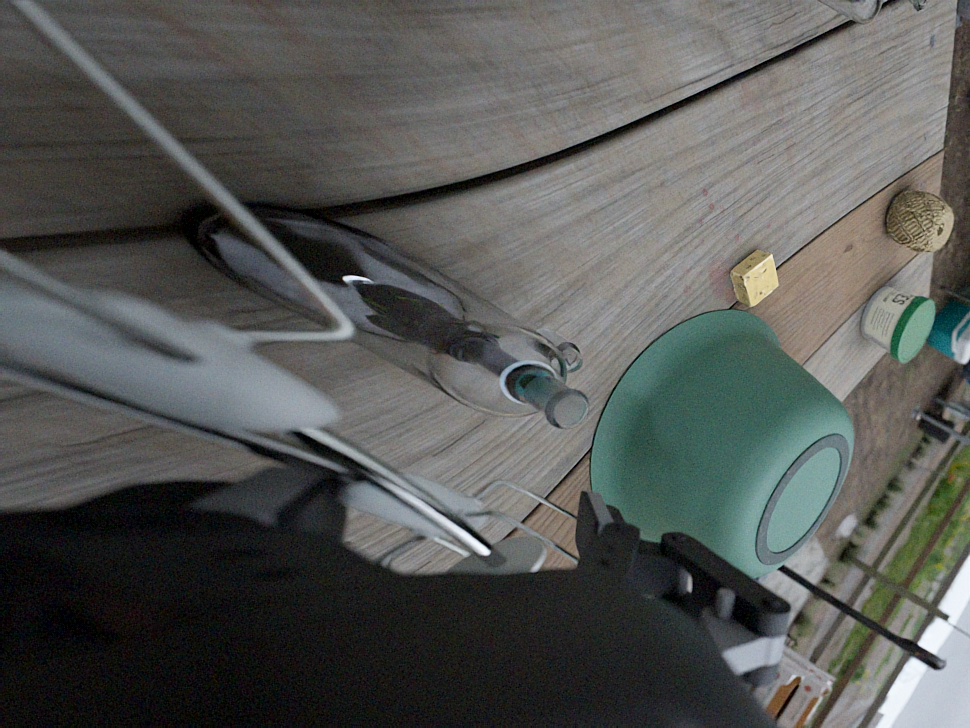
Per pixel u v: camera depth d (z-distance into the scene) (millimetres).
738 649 104
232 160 157
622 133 220
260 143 158
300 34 156
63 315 71
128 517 73
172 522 75
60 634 63
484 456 238
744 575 128
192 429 87
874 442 3529
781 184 335
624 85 212
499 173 195
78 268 152
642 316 290
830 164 370
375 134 168
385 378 194
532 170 199
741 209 315
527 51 185
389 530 222
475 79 179
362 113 166
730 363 342
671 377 320
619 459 318
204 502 83
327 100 162
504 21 180
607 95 208
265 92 156
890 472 4460
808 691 2411
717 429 321
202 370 77
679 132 241
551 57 191
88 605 57
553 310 231
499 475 250
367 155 169
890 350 626
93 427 165
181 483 93
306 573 63
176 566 61
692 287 319
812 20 279
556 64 192
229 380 78
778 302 433
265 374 80
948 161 1994
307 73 159
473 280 199
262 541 67
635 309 281
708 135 257
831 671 7810
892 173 464
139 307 74
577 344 255
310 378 182
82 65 71
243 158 157
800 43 279
